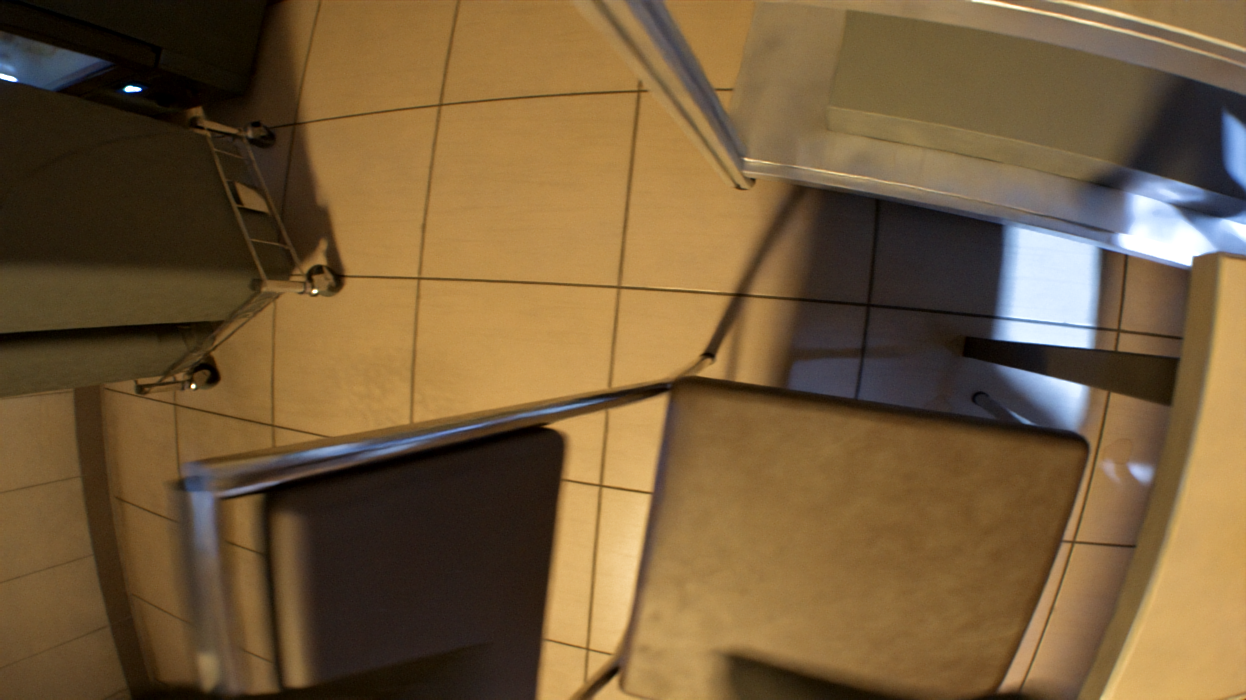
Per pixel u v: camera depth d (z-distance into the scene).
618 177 1.030
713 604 0.570
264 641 1.440
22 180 0.632
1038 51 0.607
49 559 1.373
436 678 0.092
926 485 0.504
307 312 1.254
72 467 1.454
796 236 0.959
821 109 0.785
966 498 0.495
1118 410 0.839
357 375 1.229
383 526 0.272
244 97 1.268
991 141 0.658
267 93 1.245
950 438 0.494
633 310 1.047
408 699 0.080
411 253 1.162
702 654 0.578
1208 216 0.648
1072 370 0.463
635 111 1.008
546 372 1.104
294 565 0.231
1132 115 0.584
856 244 0.934
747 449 0.545
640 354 1.052
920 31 0.645
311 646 0.241
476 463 0.329
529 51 1.050
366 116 1.166
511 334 1.116
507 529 0.365
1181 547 0.209
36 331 0.810
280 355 1.291
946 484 0.499
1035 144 0.626
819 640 0.544
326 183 1.210
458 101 1.102
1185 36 0.222
